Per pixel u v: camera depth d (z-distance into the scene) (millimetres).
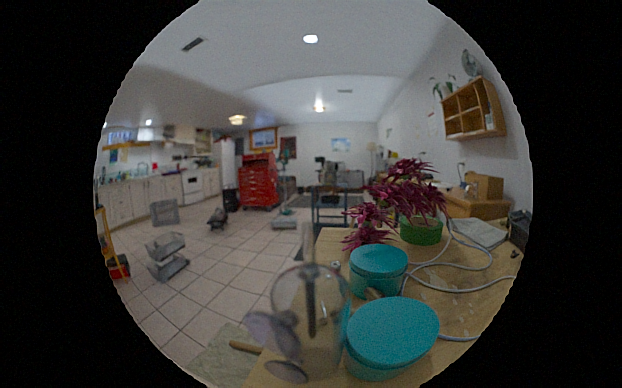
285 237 2250
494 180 506
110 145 1501
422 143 1881
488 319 60
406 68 1574
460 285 164
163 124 3209
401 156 2877
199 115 3465
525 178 288
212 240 2046
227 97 2797
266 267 1534
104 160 1346
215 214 2311
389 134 3691
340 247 348
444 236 335
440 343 86
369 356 74
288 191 4464
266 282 1303
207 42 940
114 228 1539
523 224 161
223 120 4370
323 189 3969
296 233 2387
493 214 498
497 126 450
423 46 1015
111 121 1064
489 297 102
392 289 181
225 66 1496
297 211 3499
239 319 856
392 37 1035
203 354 475
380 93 2906
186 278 1166
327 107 4031
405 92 2208
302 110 4252
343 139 5712
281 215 3229
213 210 3571
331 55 1525
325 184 2392
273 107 3839
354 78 2375
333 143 5795
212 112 3484
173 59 939
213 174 4987
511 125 354
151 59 666
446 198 757
